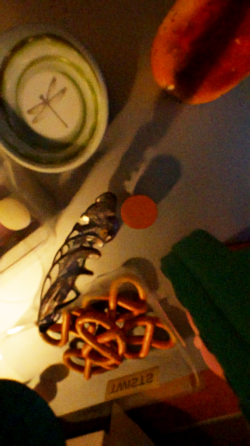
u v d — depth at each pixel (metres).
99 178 0.205
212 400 1.650
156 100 0.177
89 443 1.376
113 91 0.178
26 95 0.177
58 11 0.162
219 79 0.138
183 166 0.194
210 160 0.190
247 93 0.170
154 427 1.840
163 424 1.813
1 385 0.057
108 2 0.158
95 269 0.242
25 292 0.263
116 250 0.231
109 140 0.192
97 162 0.200
